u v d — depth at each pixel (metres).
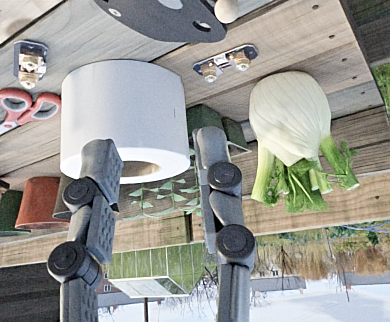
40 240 1.152
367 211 0.621
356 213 0.630
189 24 0.260
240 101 0.519
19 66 0.377
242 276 0.109
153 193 0.816
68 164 0.391
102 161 0.138
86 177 0.135
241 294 0.105
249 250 0.110
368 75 0.474
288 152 0.419
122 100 0.374
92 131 0.366
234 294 0.103
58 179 0.830
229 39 0.370
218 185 0.125
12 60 0.374
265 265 48.566
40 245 1.147
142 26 0.296
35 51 0.354
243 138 0.591
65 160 0.381
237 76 0.446
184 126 0.425
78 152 0.367
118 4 0.272
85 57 0.380
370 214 0.617
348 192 0.644
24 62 0.348
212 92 0.483
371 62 0.663
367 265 42.530
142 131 0.369
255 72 0.441
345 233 12.786
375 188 0.620
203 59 0.403
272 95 0.426
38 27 0.329
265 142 0.434
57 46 0.358
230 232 0.113
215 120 0.530
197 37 0.277
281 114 0.417
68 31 0.337
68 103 0.395
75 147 0.371
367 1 0.689
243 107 0.540
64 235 1.086
